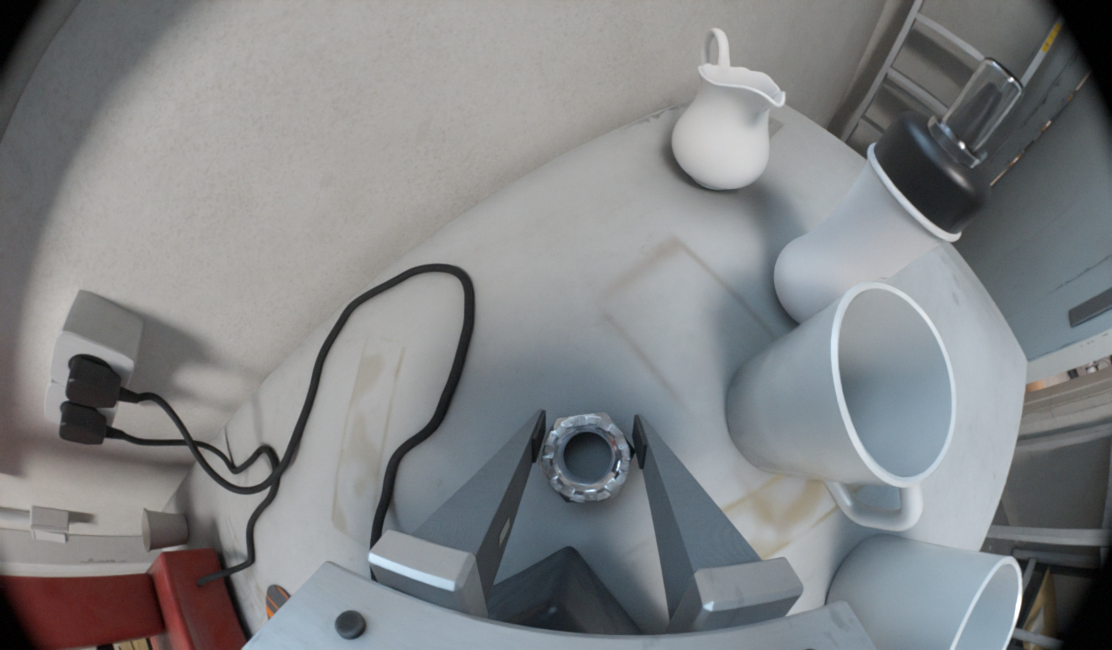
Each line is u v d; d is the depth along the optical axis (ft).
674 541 0.224
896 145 0.186
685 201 0.718
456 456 0.572
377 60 0.416
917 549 0.197
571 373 0.600
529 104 0.718
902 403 0.257
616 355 0.597
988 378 0.312
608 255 0.690
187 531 0.566
